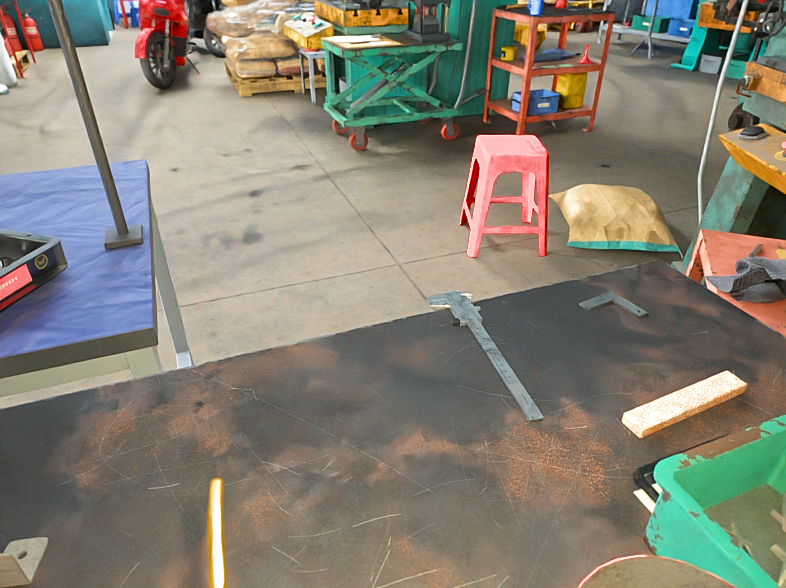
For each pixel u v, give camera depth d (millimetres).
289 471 498
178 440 529
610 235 2470
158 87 5113
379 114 4211
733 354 641
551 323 692
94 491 480
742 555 346
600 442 528
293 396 580
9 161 3527
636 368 619
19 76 5682
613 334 673
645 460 510
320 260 2451
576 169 3431
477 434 536
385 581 413
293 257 2473
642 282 775
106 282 841
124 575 416
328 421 550
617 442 528
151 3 4928
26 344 712
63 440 528
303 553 432
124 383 596
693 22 6702
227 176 3314
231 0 5086
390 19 3839
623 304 721
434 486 485
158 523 454
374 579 414
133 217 1037
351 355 637
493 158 2281
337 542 440
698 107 4712
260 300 2178
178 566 423
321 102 4822
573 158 3604
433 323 691
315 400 575
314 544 438
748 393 586
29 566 420
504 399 577
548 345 654
